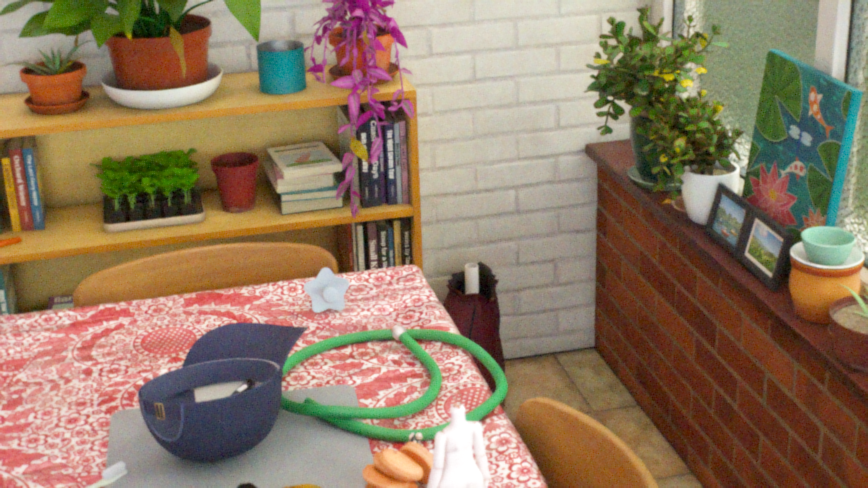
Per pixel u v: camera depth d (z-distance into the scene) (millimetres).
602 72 3045
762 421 2672
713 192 2827
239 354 1868
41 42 3007
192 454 1706
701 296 2900
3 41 2986
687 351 3017
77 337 2146
